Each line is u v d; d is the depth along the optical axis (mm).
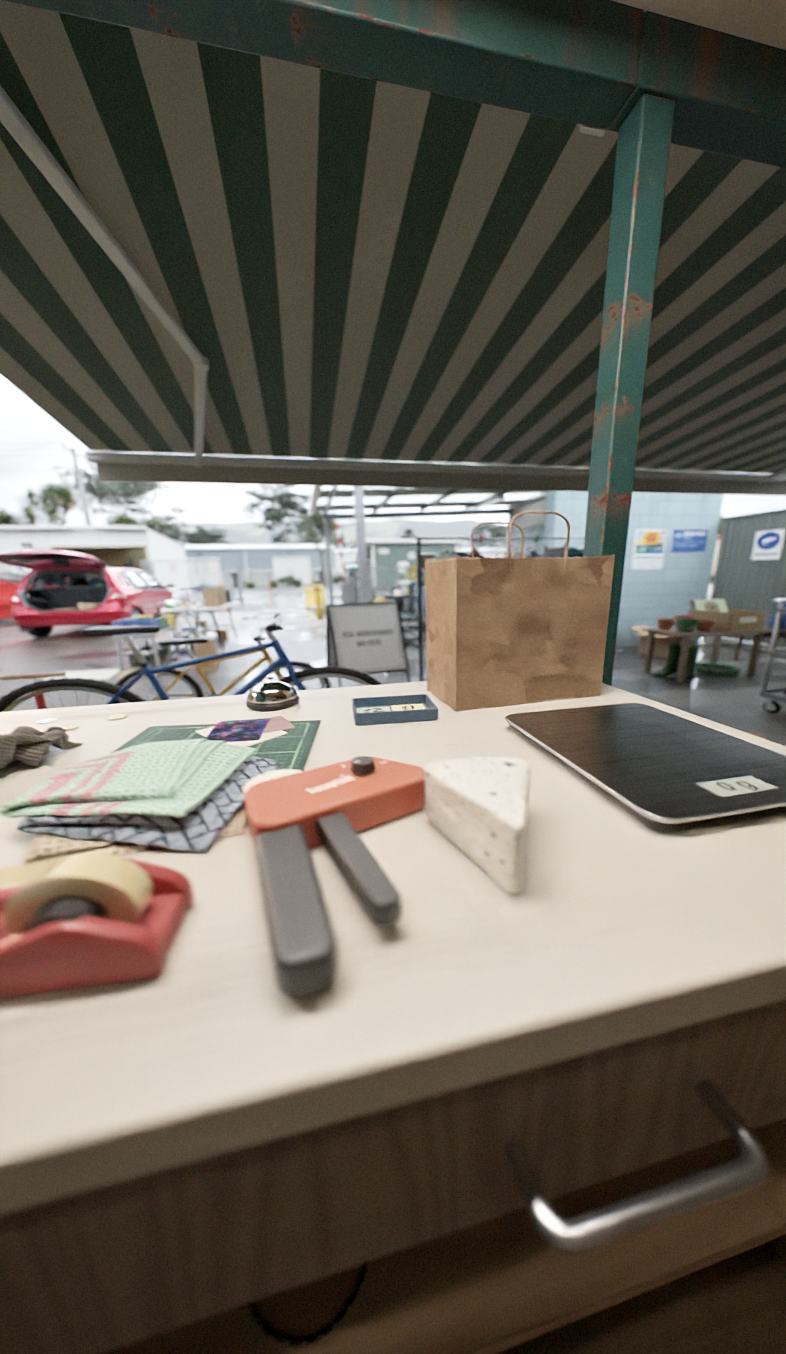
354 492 4253
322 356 1804
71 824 343
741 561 4959
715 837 334
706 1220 367
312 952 207
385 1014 205
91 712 687
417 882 292
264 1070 182
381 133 1000
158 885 261
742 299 1585
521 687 675
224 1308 213
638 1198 205
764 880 287
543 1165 239
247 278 1391
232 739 548
